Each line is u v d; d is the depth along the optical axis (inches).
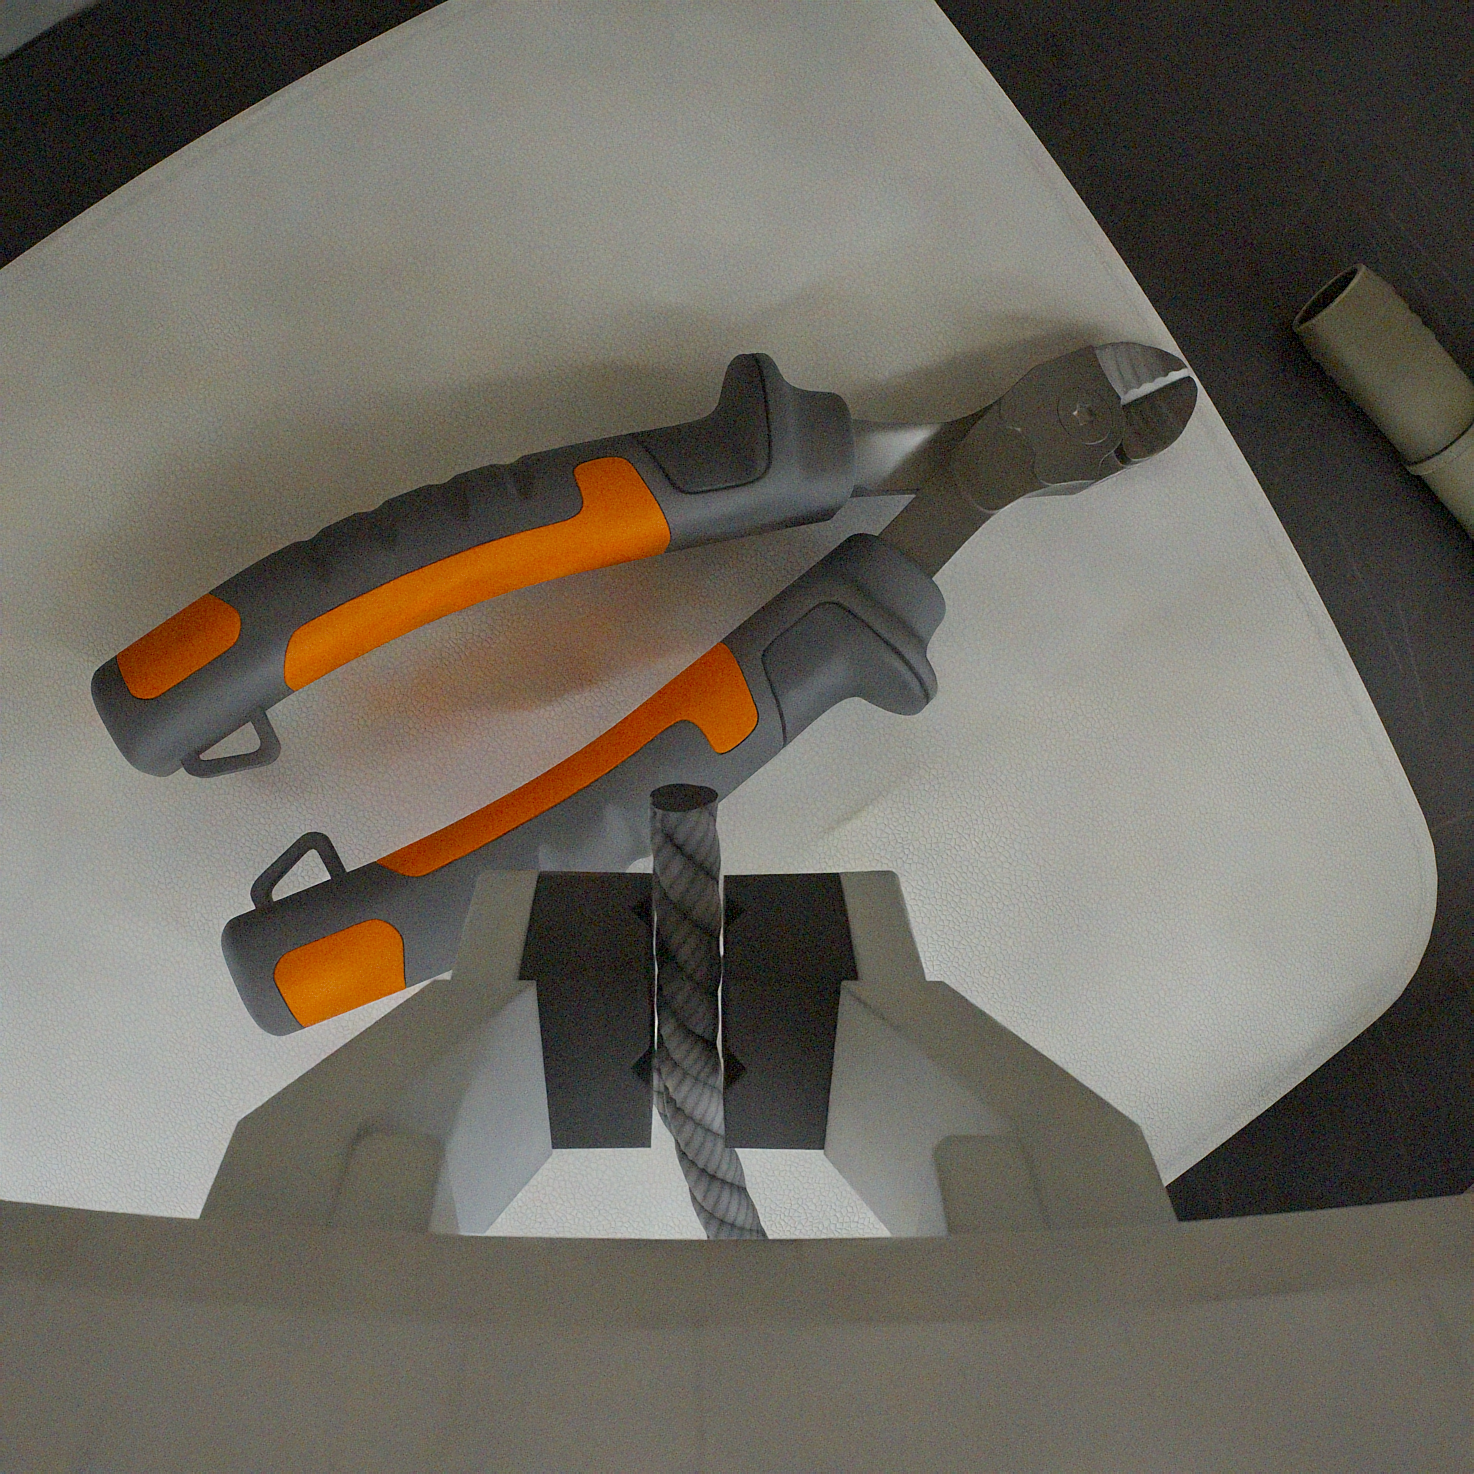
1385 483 8.21
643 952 3.47
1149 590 7.91
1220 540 7.94
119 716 6.20
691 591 7.62
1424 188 8.07
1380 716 8.34
